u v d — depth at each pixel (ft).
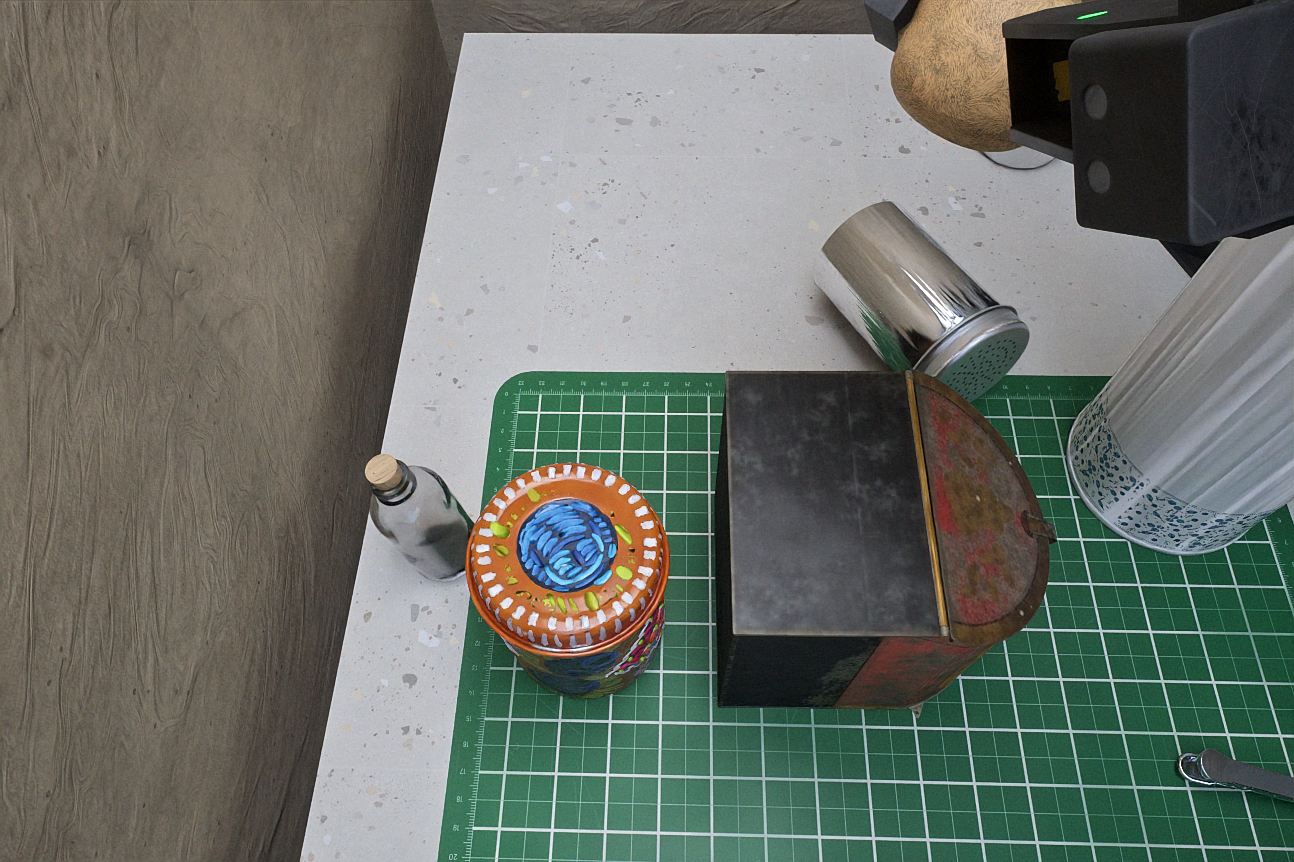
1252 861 1.381
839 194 2.050
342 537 1.893
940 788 1.441
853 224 1.729
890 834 1.411
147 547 1.201
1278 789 1.382
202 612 1.343
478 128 2.177
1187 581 1.592
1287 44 0.355
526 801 1.446
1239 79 0.354
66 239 1.033
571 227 2.023
